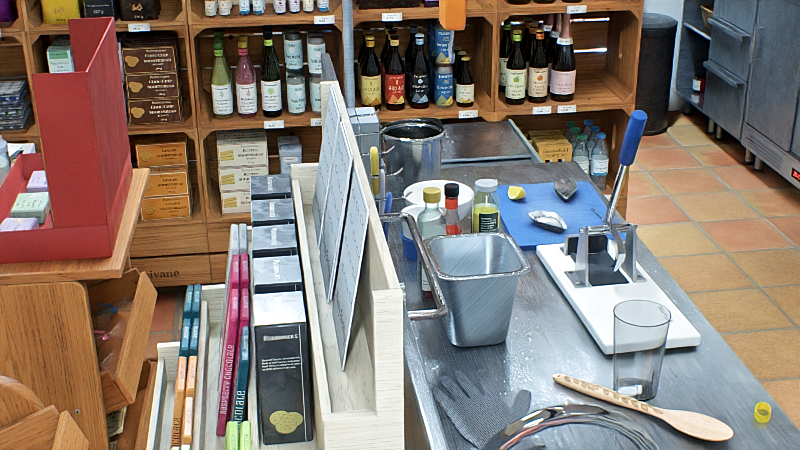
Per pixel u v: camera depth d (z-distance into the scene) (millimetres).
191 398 1175
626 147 1799
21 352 1678
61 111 1571
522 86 3705
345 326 1036
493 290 1750
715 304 3830
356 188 1048
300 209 1308
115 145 1792
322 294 1181
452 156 2968
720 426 1570
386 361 848
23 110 3555
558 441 1559
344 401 985
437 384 1703
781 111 4621
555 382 1705
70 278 1636
